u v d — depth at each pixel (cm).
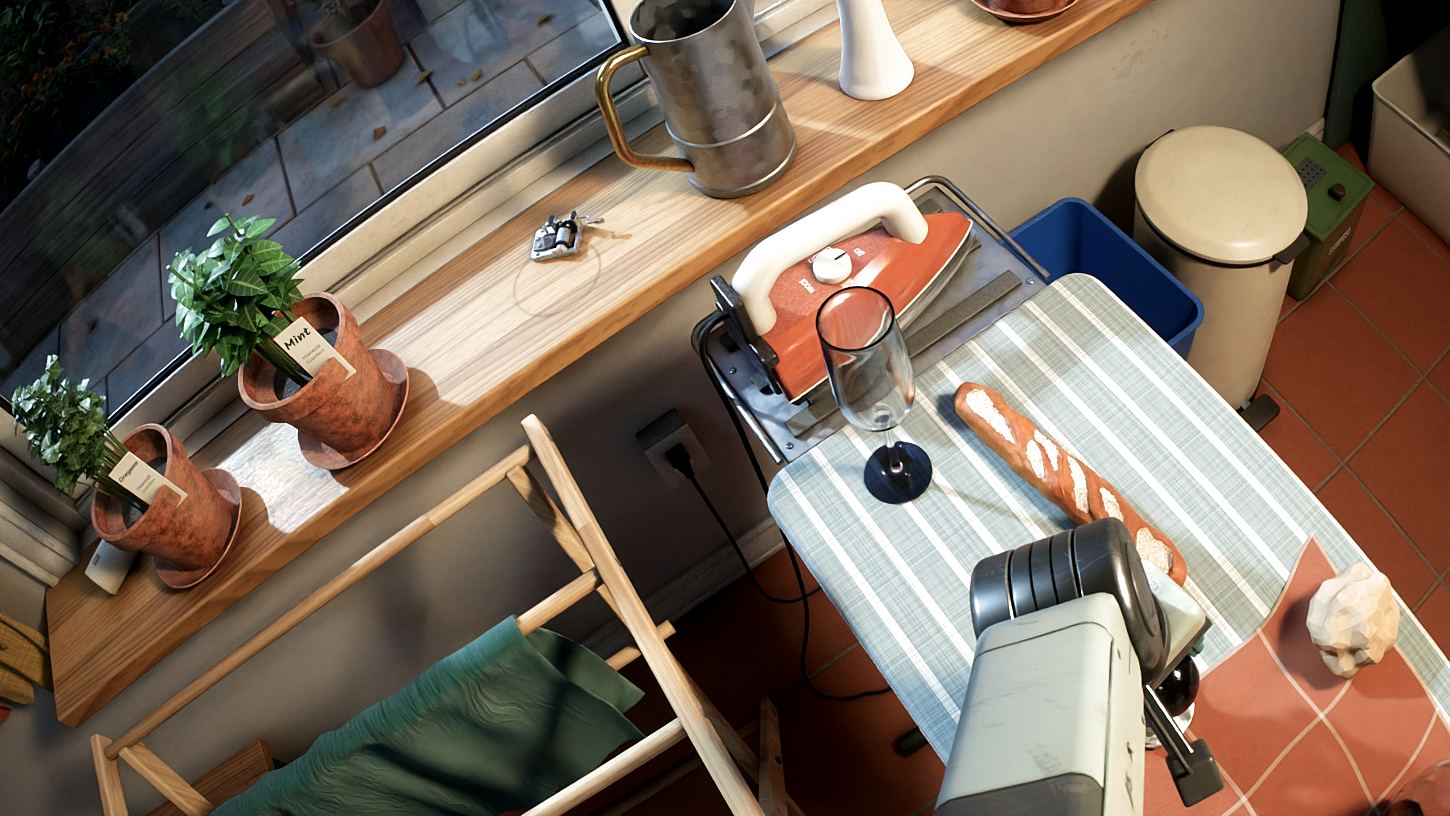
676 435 133.1
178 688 121.5
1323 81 165.2
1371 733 55.8
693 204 91.8
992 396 76.8
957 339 85.1
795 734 158.6
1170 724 43.3
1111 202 155.2
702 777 159.3
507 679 79.3
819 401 85.4
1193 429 72.5
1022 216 144.9
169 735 127.4
